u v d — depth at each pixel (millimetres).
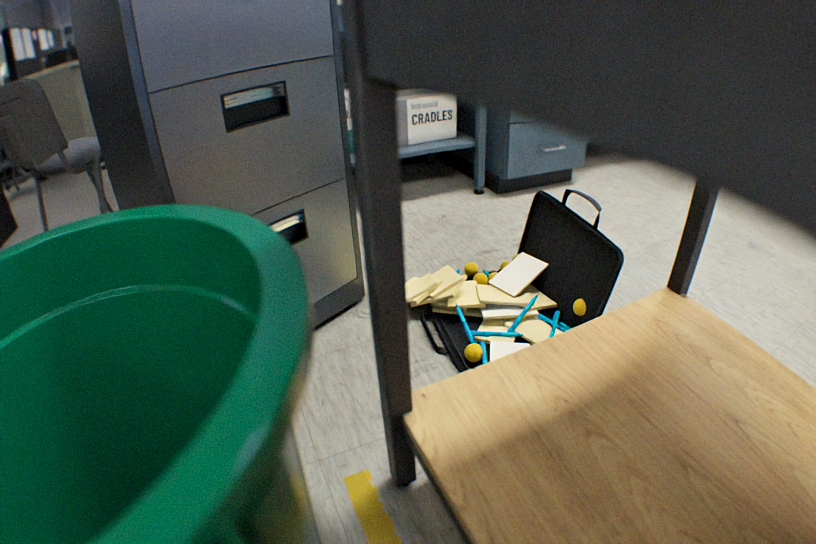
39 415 517
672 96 120
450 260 1458
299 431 884
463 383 695
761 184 100
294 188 953
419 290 1184
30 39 2608
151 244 536
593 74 148
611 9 129
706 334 749
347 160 1041
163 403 666
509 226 1659
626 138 144
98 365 587
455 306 1133
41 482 503
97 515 602
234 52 725
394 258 498
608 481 519
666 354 714
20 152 1132
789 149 89
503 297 1150
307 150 942
